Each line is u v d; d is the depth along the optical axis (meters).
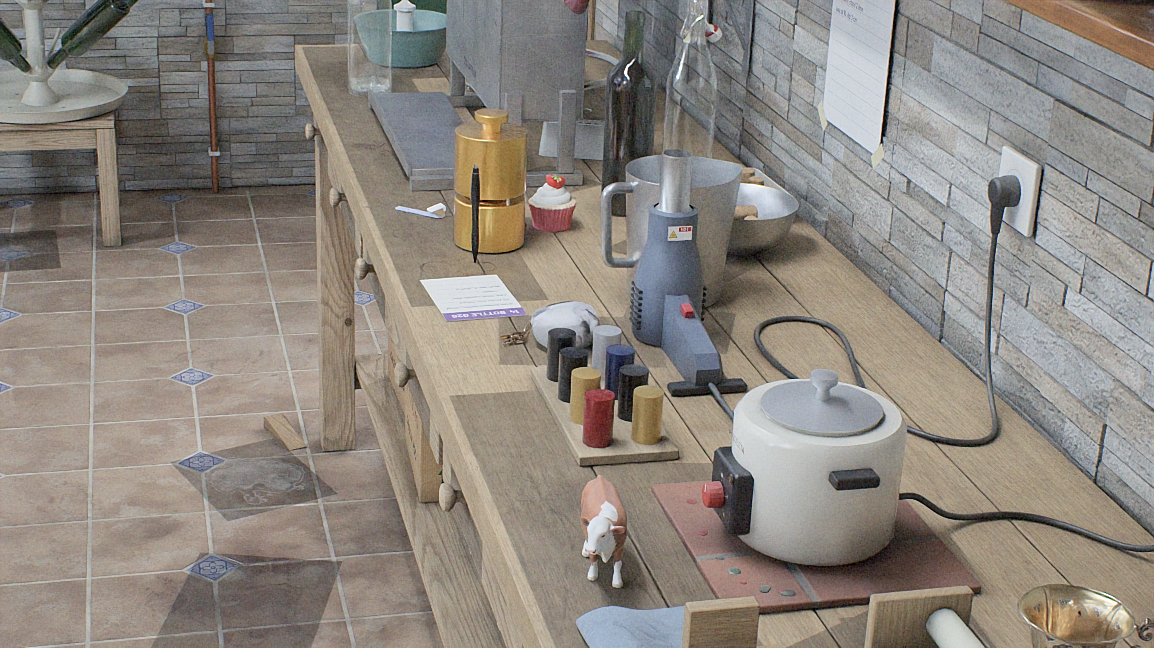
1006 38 2.072
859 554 1.678
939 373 2.156
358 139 2.983
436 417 2.059
